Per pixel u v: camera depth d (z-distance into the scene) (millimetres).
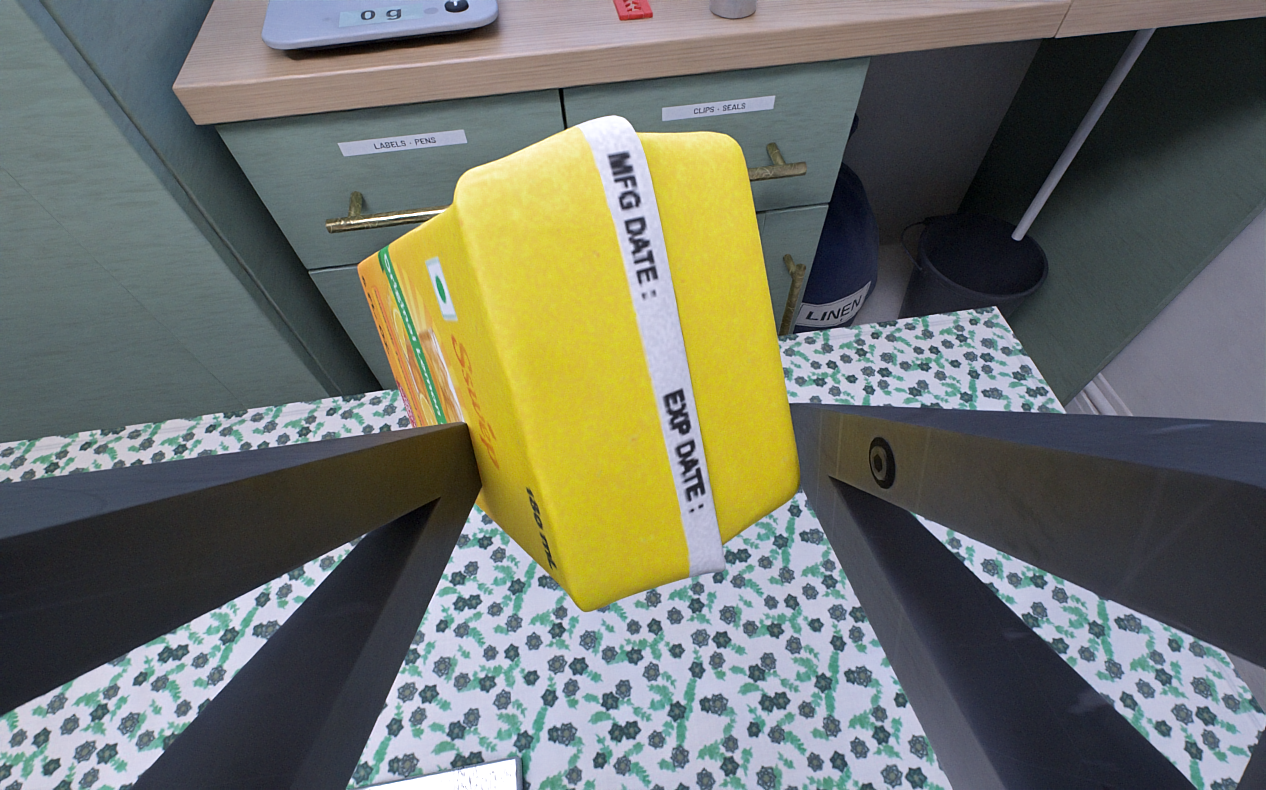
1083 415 59
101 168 416
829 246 1033
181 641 396
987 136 1274
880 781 351
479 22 449
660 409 78
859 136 1214
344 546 432
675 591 413
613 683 381
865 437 74
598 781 351
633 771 354
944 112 1206
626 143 71
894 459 67
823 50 496
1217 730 365
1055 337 1198
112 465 469
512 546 431
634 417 76
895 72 1116
